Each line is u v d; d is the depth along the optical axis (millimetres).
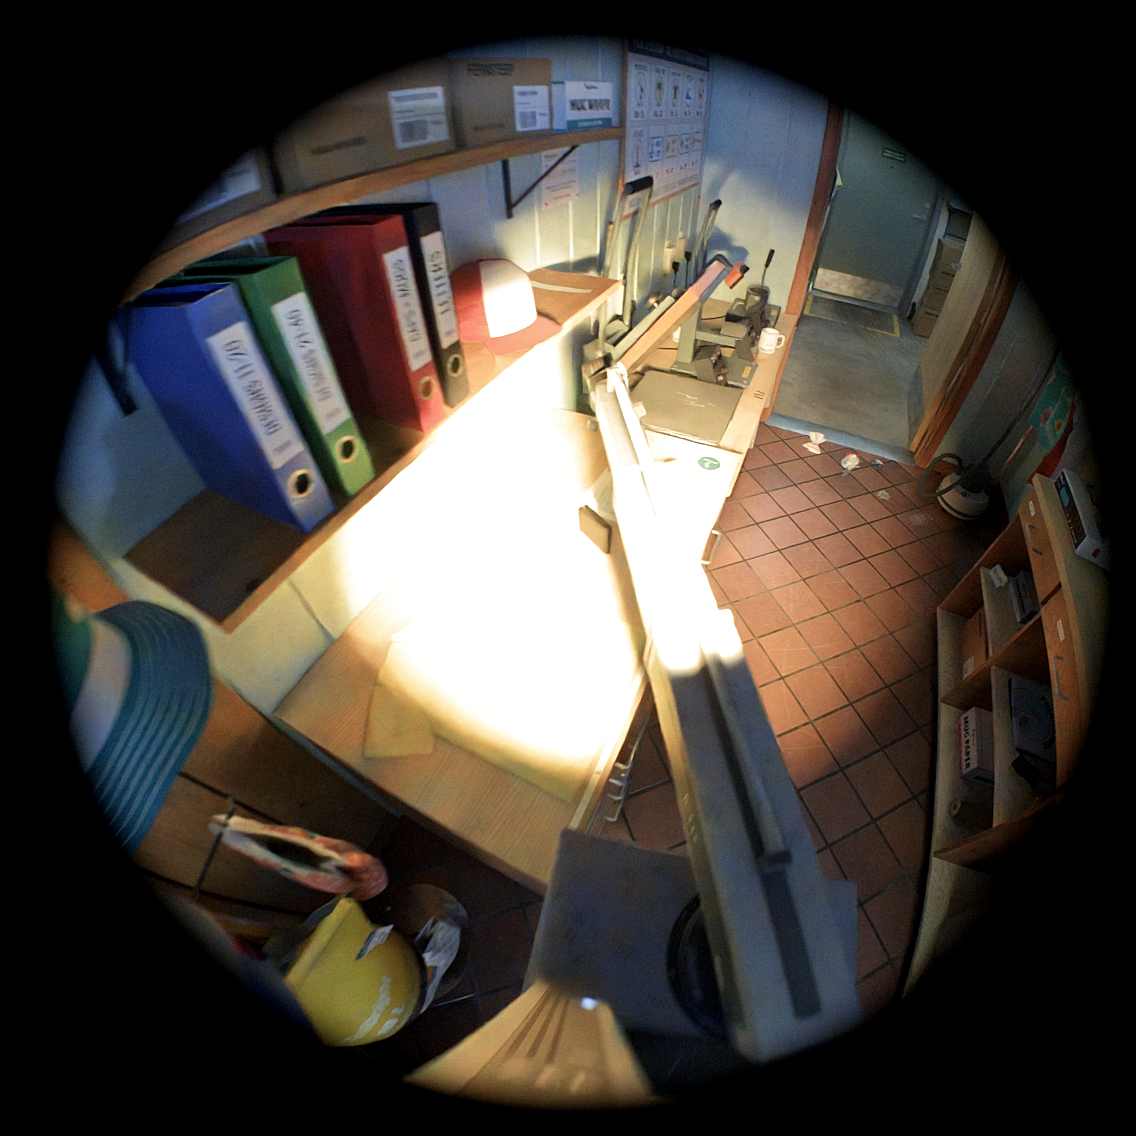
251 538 562
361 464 605
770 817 367
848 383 3472
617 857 509
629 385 1900
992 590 1635
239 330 401
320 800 1117
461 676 941
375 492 639
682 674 486
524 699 908
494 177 946
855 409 3219
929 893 1246
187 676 319
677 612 546
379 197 720
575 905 477
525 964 1267
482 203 948
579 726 872
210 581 517
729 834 385
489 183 942
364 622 1033
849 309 4552
